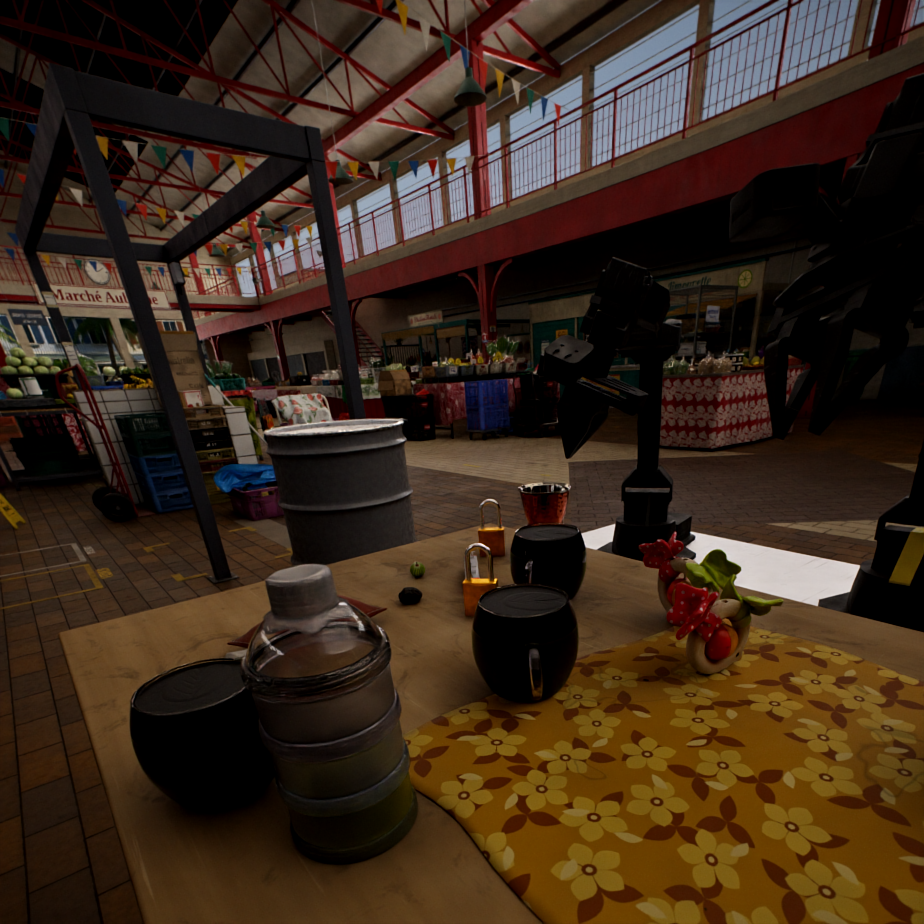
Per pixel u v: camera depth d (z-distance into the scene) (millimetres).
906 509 806
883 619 837
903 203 413
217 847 369
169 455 5294
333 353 28341
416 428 9606
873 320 406
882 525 851
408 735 469
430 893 328
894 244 388
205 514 3294
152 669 608
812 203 402
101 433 5195
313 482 2435
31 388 7015
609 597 718
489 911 314
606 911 308
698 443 6966
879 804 370
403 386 9801
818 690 496
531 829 366
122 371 7773
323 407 5796
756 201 401
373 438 2434
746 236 434
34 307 30013
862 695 484
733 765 412
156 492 5328
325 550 2574
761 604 495
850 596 907
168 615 748
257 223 15475
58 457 7327
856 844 341
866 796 377
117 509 5068
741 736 443
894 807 367
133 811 406
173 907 329
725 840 349
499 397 9315
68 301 21298
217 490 5647
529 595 503
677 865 334
